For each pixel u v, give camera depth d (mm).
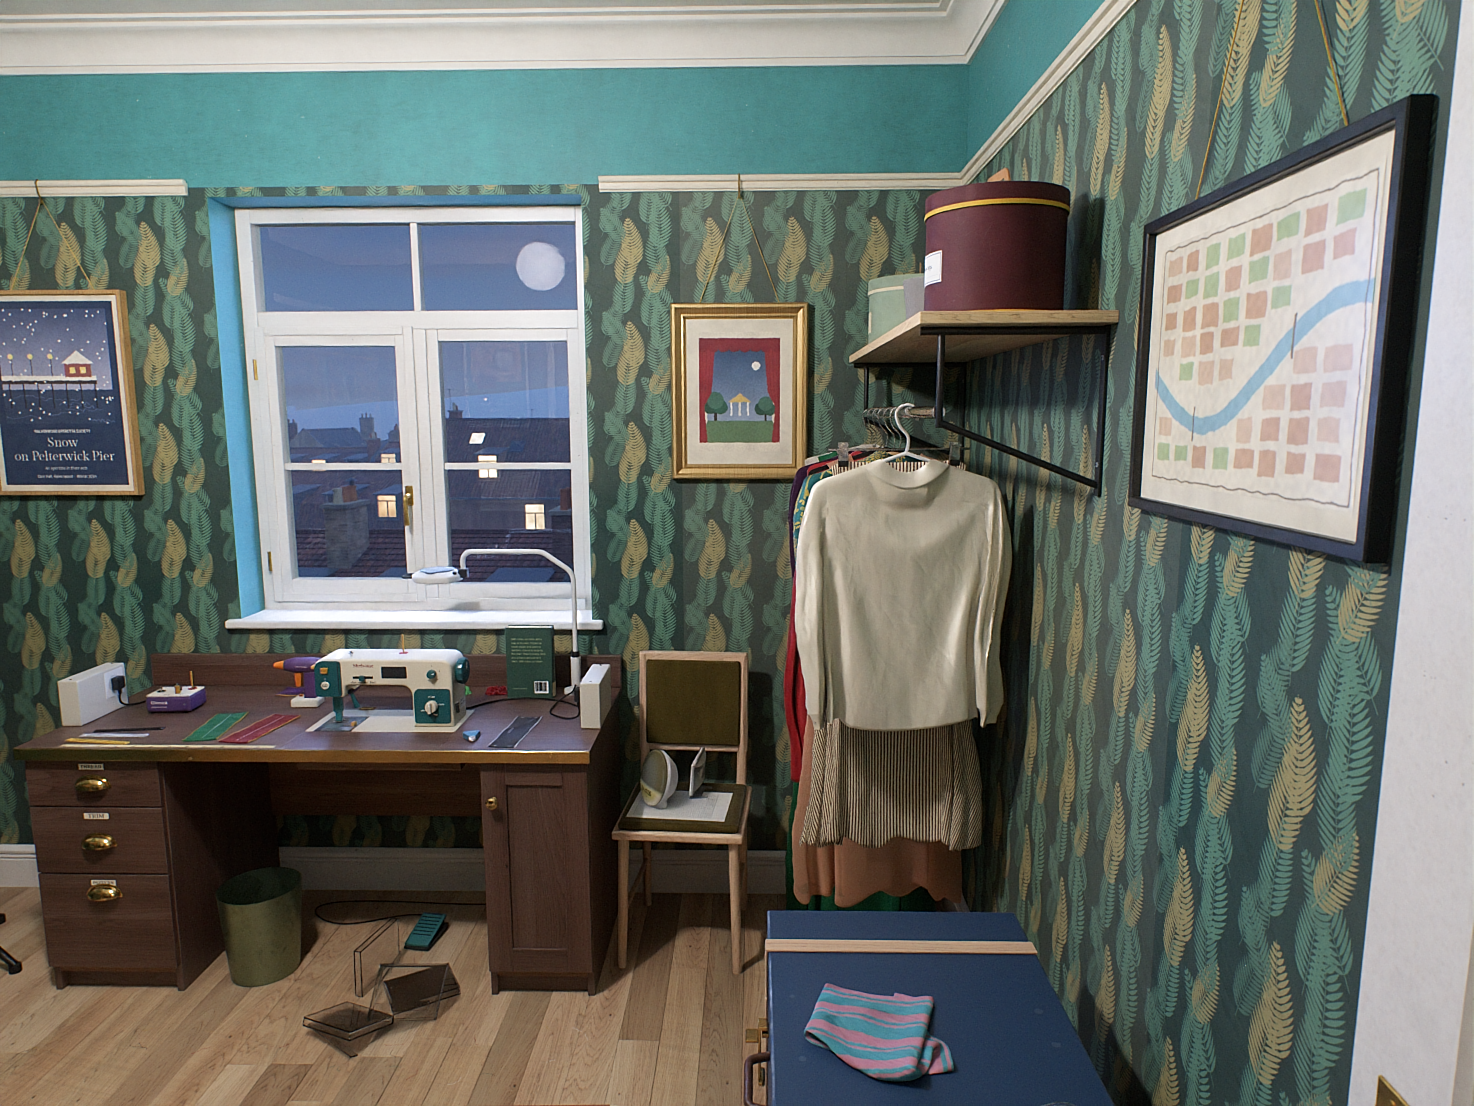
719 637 3132
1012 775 2370
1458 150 709
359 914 3116
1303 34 1113
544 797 2577
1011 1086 1343
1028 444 2233
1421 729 747
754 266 2954
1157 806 1516
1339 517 1027
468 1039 2489
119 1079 2342
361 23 2787
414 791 3168
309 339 3171
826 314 2970
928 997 1528
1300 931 1118
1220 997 1310
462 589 3297
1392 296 925
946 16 2746
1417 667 752
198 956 2769
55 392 3035
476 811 3174
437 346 3175
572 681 3056
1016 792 2333
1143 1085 1570
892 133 2887
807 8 2727
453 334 3169
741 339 2976
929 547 2161
